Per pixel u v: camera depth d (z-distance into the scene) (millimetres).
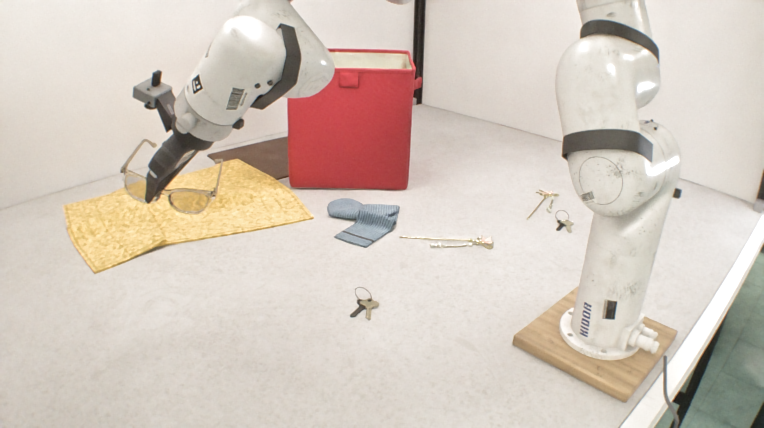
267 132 1654
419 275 933
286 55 550
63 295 828
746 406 1719
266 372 697
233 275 917
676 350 737
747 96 1198
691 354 728
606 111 539
